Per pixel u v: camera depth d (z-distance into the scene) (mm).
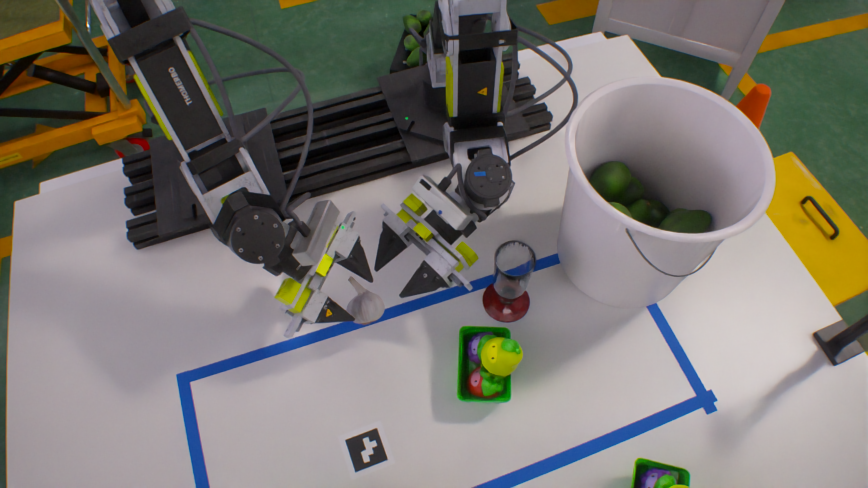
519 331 883
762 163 721
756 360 847
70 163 2133
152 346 882
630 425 804
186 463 789
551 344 871
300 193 1008
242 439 806
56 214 1019
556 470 775
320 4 2581
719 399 818
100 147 2170
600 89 781
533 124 1058
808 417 798
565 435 800
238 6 2595
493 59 729
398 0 2580
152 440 806
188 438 807
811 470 759
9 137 2218
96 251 976
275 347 878
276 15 2550
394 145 1028
